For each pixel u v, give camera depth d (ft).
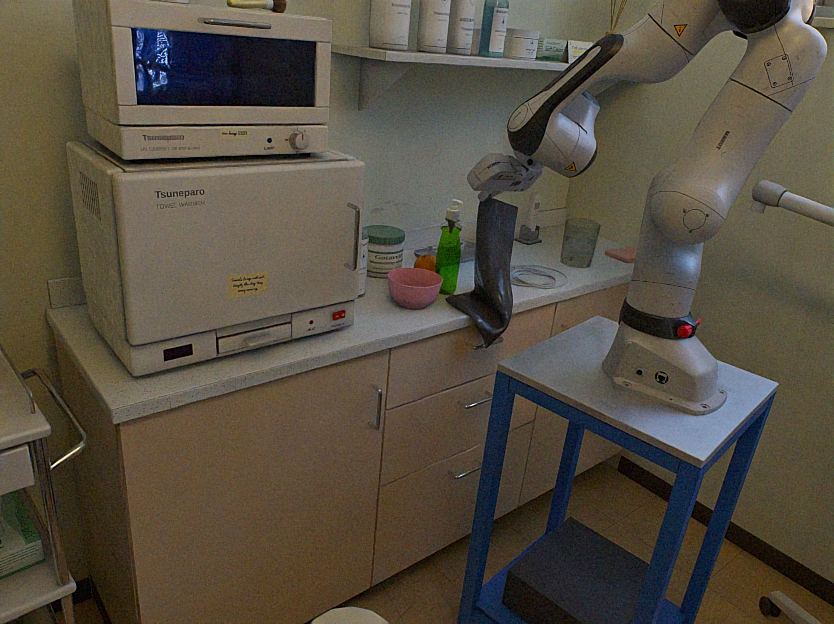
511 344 5.400
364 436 4.668
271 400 4.011
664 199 3.345
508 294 4.935
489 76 6.094
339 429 4.481
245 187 3.513
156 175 3.201
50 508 3.395
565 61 5.966
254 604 4.580
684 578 6.173
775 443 6.171
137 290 3.343
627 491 7.318
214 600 4.322
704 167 3.301
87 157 3.406
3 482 3.150
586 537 5.049
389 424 4.793
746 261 6.062
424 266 5.319
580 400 3.677
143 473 3.626
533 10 6.141
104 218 3.348
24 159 3.964
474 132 6.232
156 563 3.909
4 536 3.678
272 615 4.743
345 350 4.200
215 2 4.329
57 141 4.041
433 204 6.235
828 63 5.257
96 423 3.868
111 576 4.488
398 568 5.546
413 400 4.868
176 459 3.730
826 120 5.343
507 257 5.068
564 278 5.826
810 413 5.874
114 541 4.143
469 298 5.014
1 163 3.896
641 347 3.774
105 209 3.299
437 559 6.118
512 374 3.957
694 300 6.534
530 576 4.629
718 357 6.451
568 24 6.505
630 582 4.661
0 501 3.928
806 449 5.960
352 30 5.034
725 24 3.424
